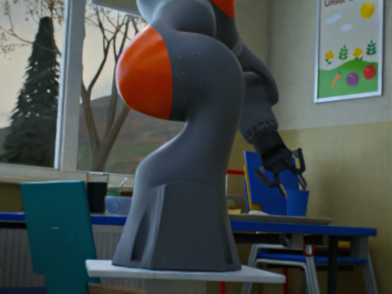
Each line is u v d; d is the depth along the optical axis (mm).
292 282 4413
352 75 4237
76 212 2125
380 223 4007
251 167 4091
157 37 1474
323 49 4411
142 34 1509
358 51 4223
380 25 4117
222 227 1435
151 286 1437
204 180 1420
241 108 1487
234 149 4507
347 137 4223
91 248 2091
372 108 4118
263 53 4704
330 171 4288
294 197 2336
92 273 1289
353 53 4247
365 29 4202
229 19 1880
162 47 1446
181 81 1429
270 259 3908
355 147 4176
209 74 1436
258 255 3945
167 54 1436
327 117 4342
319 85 4406
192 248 1348
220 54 1457
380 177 4036
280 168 2027
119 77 1467
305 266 3670
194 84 1432
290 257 3783
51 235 2259
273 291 4514
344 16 4320
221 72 1446
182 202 1353
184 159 1418
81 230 2118
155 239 1354
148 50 1449
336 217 4224
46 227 2276
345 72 4275
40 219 2299
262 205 4065
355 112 4200
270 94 2075
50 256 2284
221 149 1448
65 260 2215
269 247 3856
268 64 4728
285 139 4564
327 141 4325
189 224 1351
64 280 2239
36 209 2310
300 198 2334
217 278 1320
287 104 4580
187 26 1585
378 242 4004
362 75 4186
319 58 4426
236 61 1479
